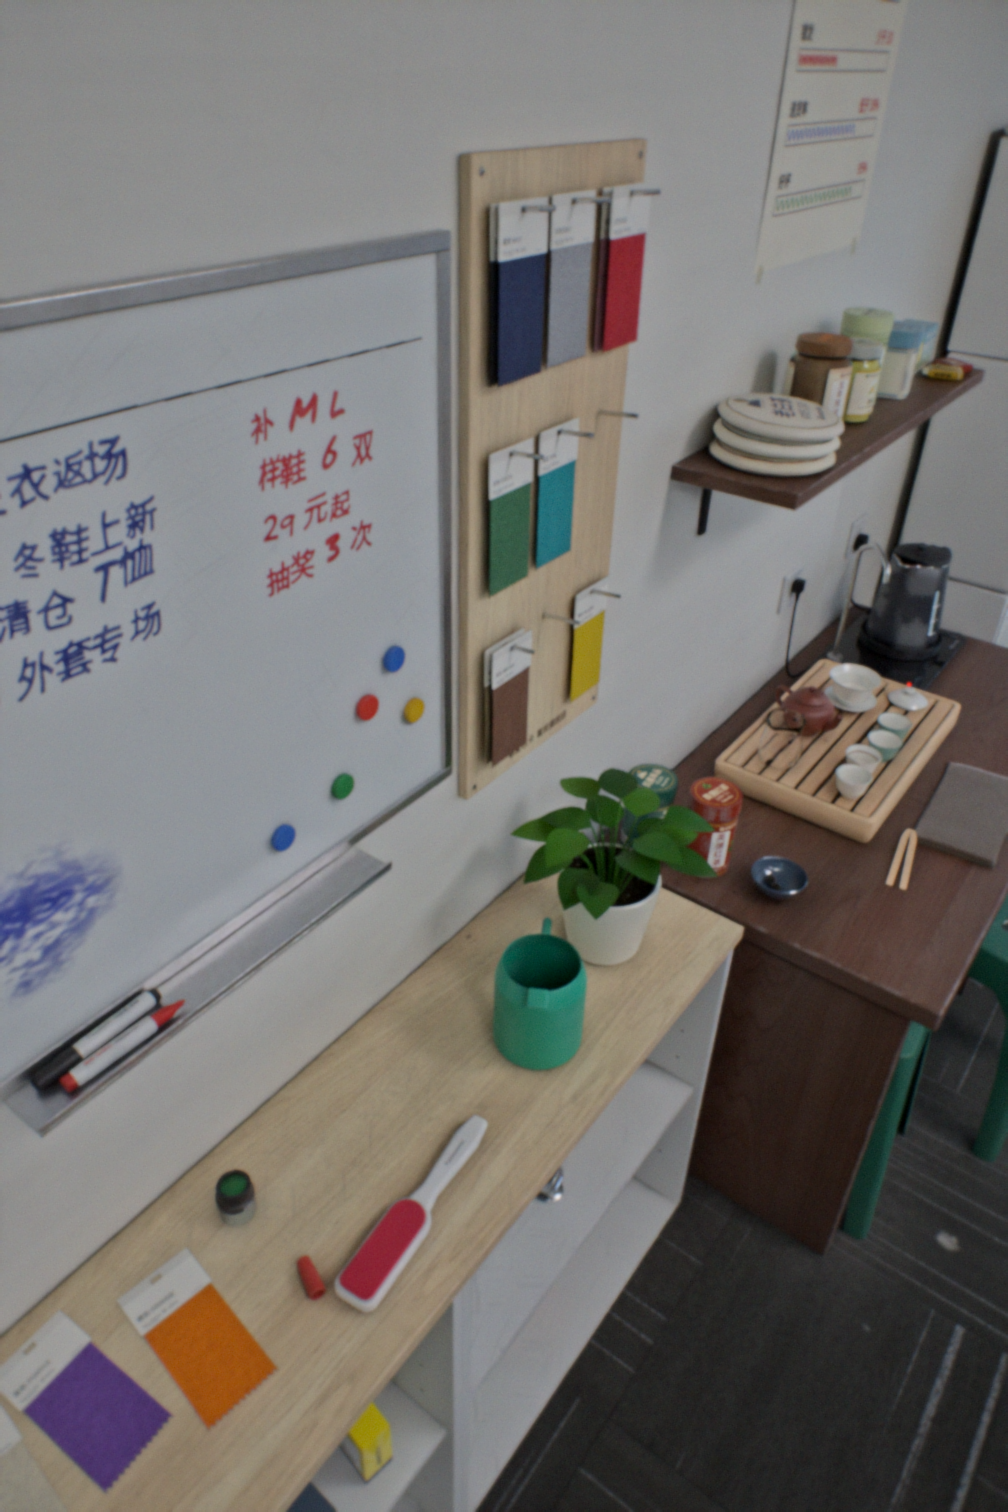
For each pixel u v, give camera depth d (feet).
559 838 4.351
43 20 2.082
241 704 3.175
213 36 2.381
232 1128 4.025
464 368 3.473
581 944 4.718
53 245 2.258
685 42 3.870
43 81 2.123
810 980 5.325
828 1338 5.854
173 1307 3.441
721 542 5.864
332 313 2.911
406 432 3.338
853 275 6.026
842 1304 6.015
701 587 5.864
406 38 2.825
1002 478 7.944
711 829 4.525
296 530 3.099
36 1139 3.190
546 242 3.444
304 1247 3.629
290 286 2.760
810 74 4.726
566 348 3.796
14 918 2.769
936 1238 6.365
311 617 3.289
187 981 3.328
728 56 4.138
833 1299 6.038
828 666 7.230
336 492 3.178
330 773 3.657
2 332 2.198
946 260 7.323
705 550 5.722
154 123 2.342
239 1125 4.057
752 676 7.157
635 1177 6.382
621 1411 5.515
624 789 4.633
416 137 2.980
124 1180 3.606
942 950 5.187
